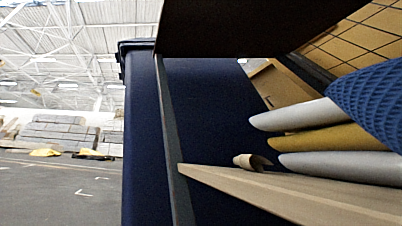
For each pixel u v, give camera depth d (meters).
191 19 0.375
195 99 0.467
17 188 0.836
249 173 0.150
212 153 0.351
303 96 0.560
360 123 0.078
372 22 0.402
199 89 0.495
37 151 3.300
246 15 0.352
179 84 0.519
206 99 0.464
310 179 0.143
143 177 0.327
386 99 0.065
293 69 0.419
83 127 6.865
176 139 0.273
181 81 0.528
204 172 0.148
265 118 0.226
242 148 0.353
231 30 0.396
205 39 0.434
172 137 0.277
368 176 0.136
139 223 0.275
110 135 6.030
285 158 0.211
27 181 1.006
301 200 0.062
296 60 0.425
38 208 0.603
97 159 3.343
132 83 0.544
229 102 0.449
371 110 0.070
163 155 0.356
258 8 0.334
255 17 0.355
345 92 0.080
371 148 0.139
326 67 0.496
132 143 0.386
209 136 0.380
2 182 0.928
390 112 0.064
